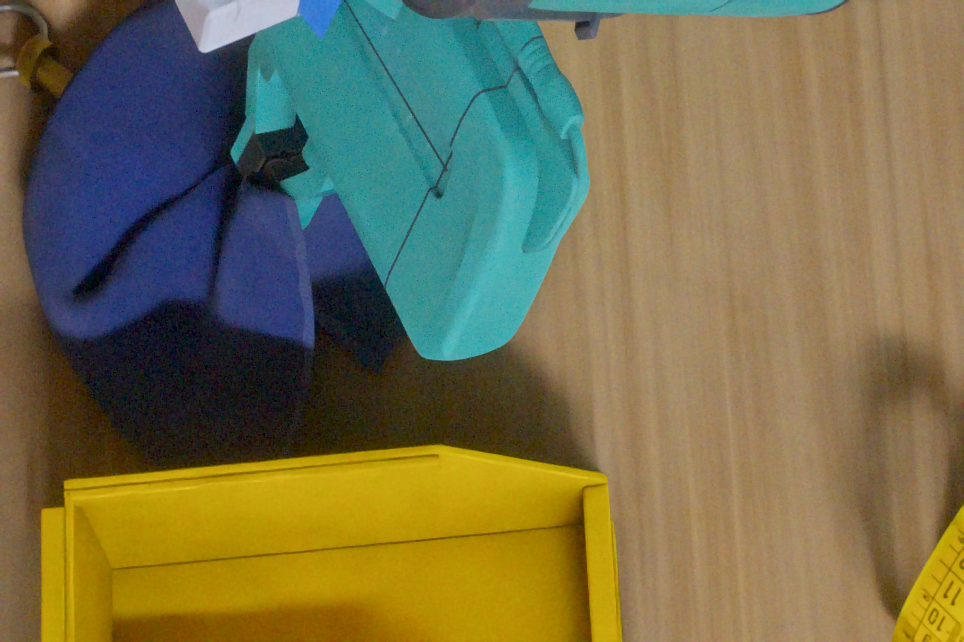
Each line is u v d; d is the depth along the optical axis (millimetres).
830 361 935
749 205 954
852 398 931
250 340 922
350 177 866
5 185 975
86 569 873
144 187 952
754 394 933
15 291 962
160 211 947
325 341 949
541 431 934
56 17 994
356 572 919
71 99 953
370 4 852
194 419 929
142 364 935
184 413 931
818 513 919
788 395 932
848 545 915
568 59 976
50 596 847
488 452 933
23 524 935
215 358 934
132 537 900
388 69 849
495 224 818
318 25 847
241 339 925
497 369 942
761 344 939
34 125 981
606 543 881
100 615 894
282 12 816
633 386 937
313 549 922
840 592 910
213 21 797
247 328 922
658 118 967
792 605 910
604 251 953
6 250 967
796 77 968
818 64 969
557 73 814
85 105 953
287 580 919
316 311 944
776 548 916
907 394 930
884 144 958
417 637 910
